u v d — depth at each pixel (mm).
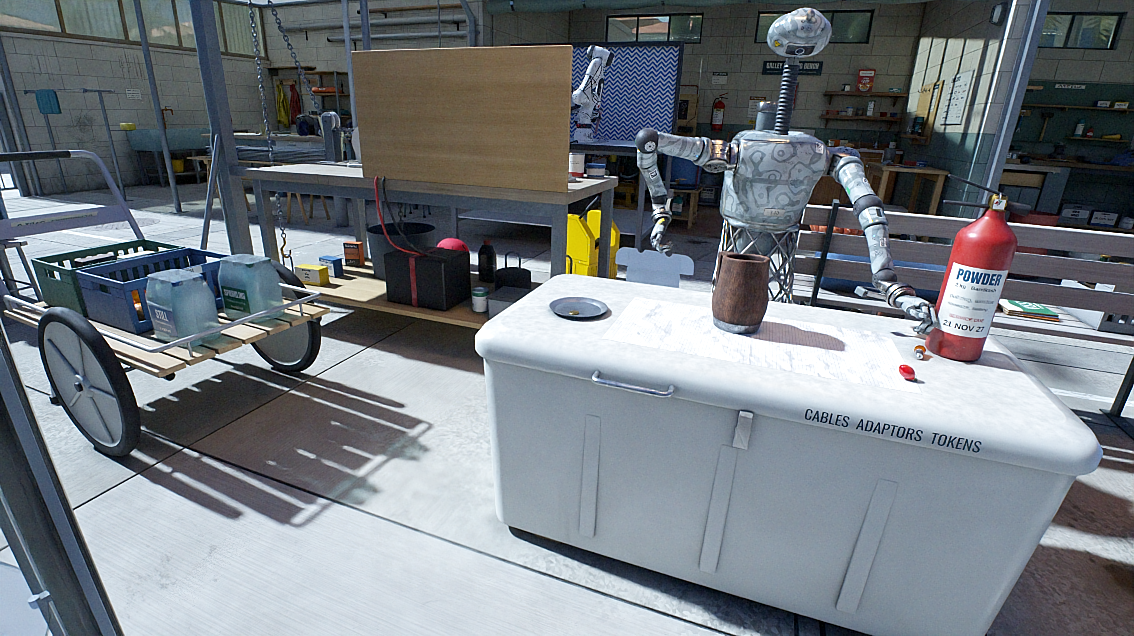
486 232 5179
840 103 6666
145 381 2133
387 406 2022
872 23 6282
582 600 1223
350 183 2262
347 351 2480
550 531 1352
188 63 8291
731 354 1111
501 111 1910
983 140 3908
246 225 3224
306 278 2716
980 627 1015
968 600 1002
